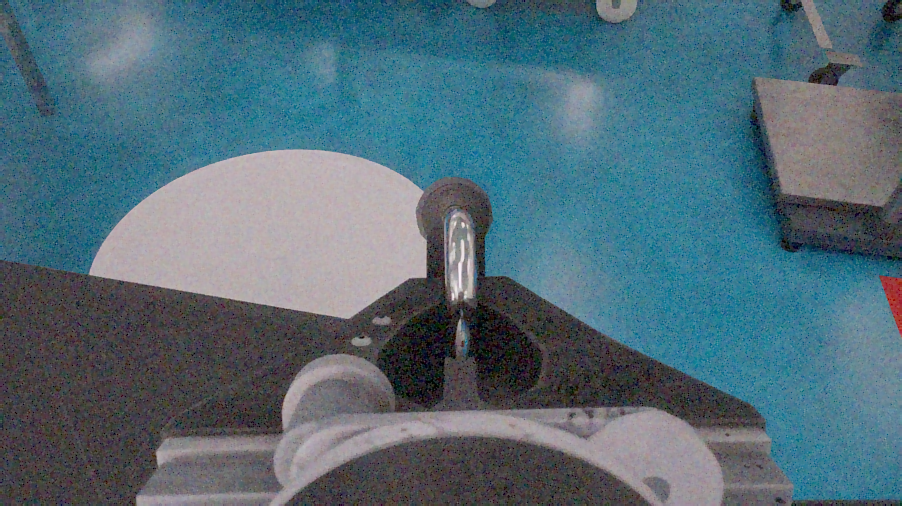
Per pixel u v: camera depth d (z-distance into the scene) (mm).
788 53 2090
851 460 1111
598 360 123
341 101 1826
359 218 613
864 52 2107
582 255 1432
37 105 1718
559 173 1631
